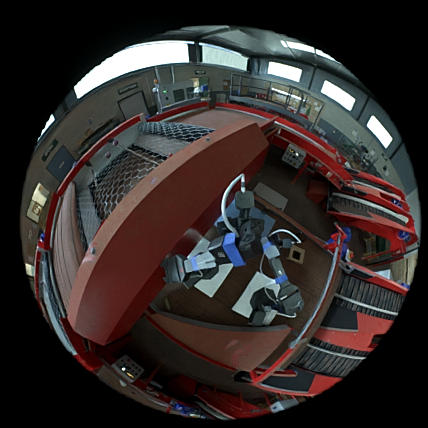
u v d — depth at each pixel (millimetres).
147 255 369
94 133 1461
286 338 533
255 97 2542
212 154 475
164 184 379
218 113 1655
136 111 2236
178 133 924
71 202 507
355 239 1733
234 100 2616
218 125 1318
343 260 780
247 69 3088
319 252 827
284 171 2438
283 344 508
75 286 180
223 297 712
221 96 4068
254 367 361
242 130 561
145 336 1046
